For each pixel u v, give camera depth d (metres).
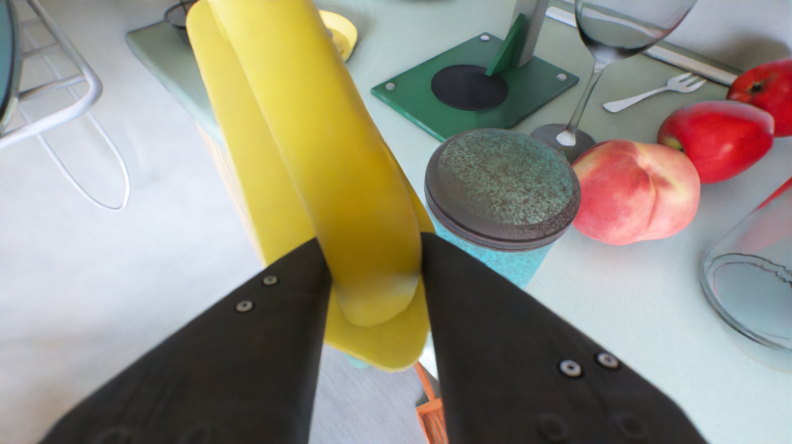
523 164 0.218
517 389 0.068
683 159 0.297
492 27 0.574
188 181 0.757
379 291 0.107
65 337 0.783
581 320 0.299
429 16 0.591
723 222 0.360
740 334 0.295
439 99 0.452
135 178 0.683
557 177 0.216
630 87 0.488
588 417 0.063
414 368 1.022
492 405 0.066
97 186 0.648
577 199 0.214
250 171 0.142
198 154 0.737
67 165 0.600
